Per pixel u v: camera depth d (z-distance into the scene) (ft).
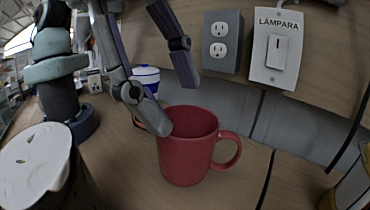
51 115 0.513
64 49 0.516
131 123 0.961
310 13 0.325
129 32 1.533
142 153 0.674
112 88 0.181
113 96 0.184
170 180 0.485
